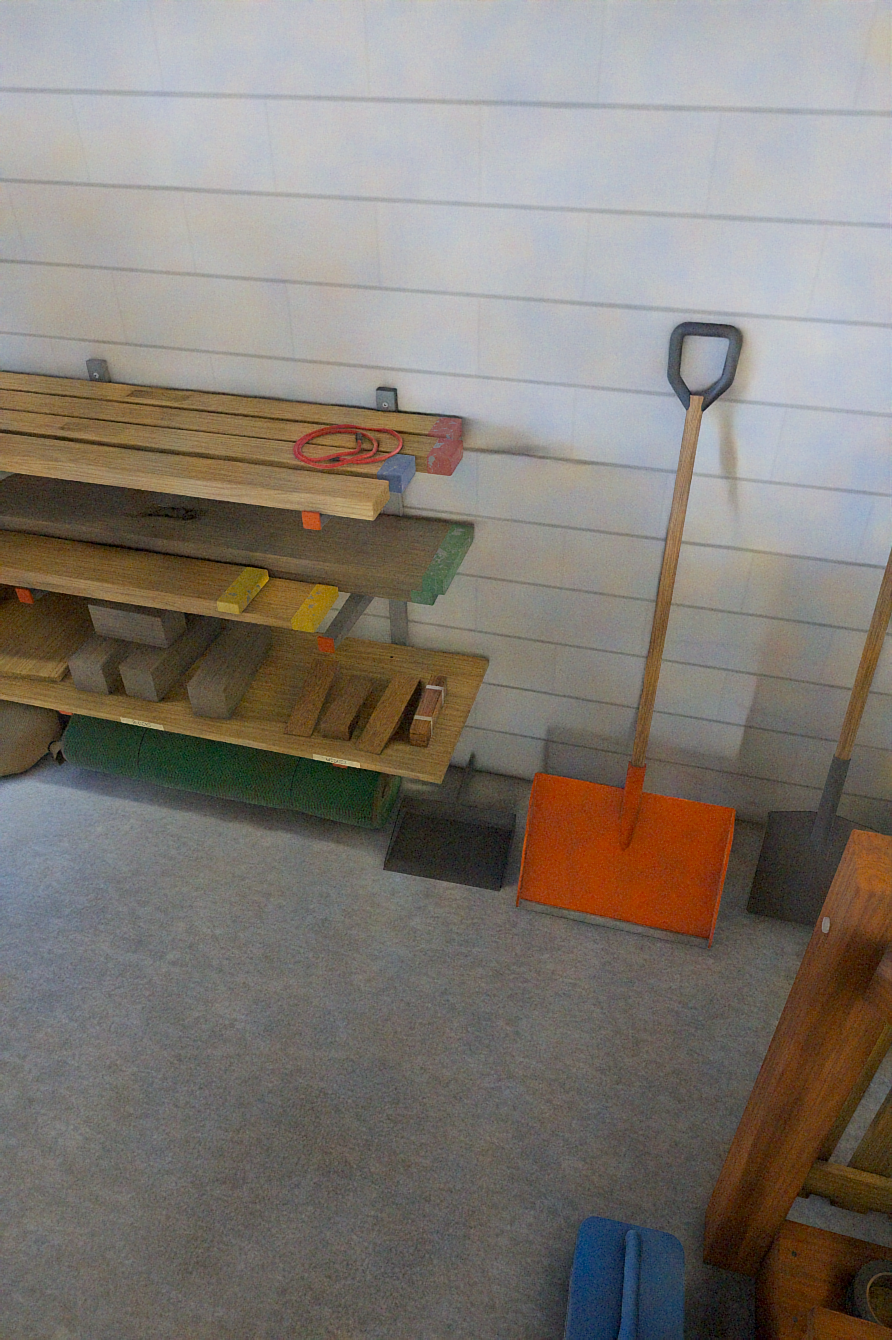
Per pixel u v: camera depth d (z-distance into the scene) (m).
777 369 1.707
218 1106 1.813
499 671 2.323
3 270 2.015
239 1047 1.911
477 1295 1.553
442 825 2.395
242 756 2.375
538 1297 1.551
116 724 2.465
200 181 1.783
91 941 2.120
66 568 1.956
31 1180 1.704
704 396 1.724
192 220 1.834
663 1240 1.438
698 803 2.048
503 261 1.722
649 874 2.117
